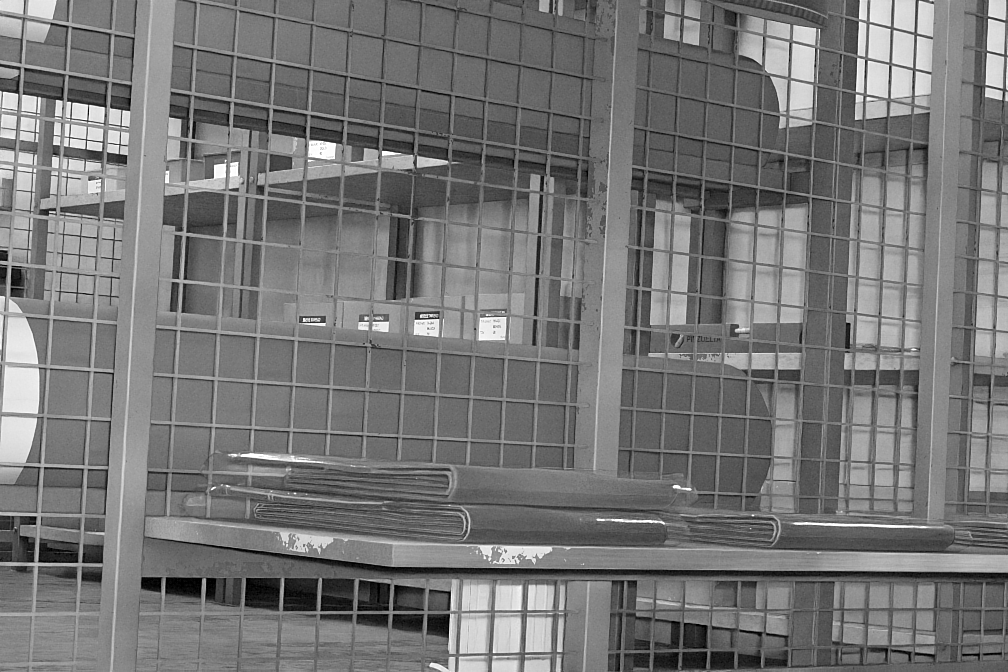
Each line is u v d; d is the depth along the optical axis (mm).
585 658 2698
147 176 2216
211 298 5899
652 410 2791
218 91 2562
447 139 2802
